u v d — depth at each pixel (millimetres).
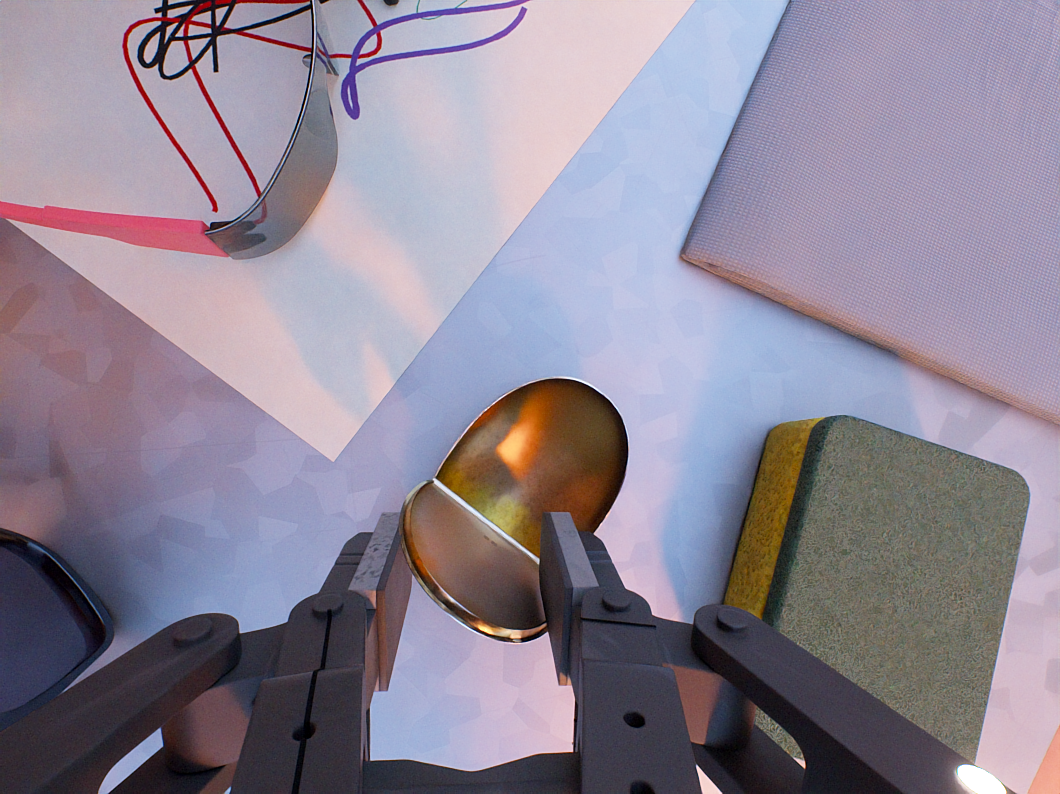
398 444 168
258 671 78
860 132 183
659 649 87
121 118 171
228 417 165
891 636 141
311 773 52
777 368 179
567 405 157
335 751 54
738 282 179
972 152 185
